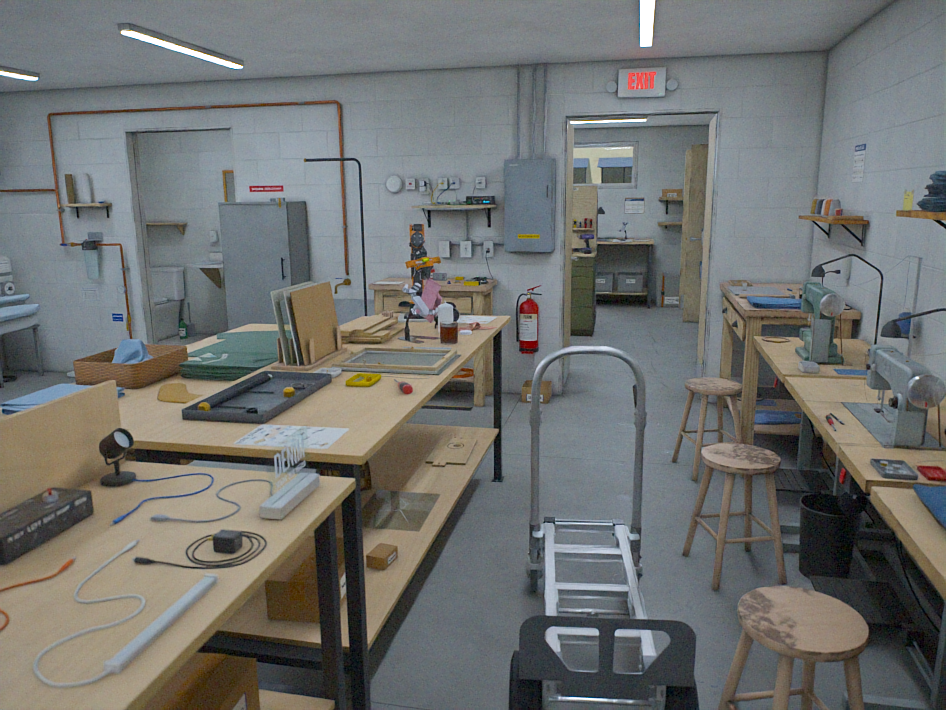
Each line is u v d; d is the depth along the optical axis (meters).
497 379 3.939
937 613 2.728
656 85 5.102
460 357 2.939
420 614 2.768
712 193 5.295
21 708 0.992
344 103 5.655
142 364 2.838
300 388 2.465
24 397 2.583
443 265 5.755
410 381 2.567
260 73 5.537
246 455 1.909
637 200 10.491
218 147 8.033
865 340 3.877
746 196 5.173
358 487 1.931
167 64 5.112
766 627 1.786
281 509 1.562
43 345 6.734
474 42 4.514
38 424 1.636
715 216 5.246
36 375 6.630
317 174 5.822
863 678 2.369
